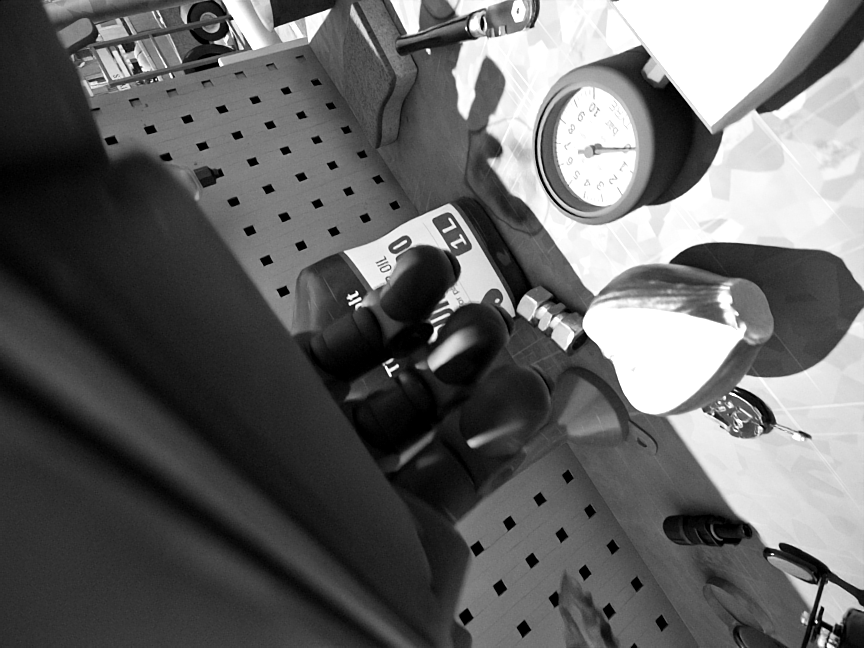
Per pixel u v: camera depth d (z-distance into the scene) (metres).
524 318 0.293
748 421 0.196
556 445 0.293
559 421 0.298
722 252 0.174
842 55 0.117
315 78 0.461
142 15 6.145
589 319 0.186
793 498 0.203
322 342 0.097
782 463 0.198
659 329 0.165
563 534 0.383
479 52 0.241
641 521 0.340
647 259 0.209
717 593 0.297
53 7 0.352
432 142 0.338
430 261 0.089
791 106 0.132
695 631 0.352
